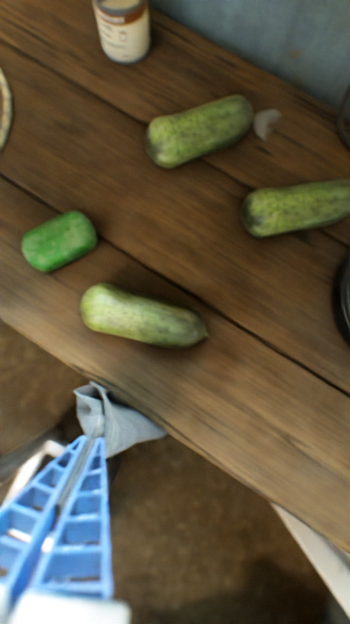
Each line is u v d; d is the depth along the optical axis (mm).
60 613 65
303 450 313
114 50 371
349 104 390
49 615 65
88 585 72
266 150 371
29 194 355
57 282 337
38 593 69
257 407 319
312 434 316
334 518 303
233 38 400
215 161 367
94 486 109
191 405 318
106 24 343
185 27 400
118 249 354
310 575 1040
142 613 1009
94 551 81
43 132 368
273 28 363
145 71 386
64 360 323
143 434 237
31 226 347
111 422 164
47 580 78
